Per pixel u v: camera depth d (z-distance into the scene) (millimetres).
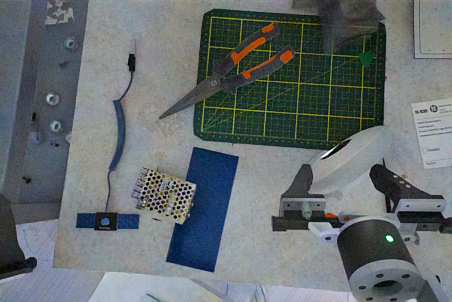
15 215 503
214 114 532
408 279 271
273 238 510
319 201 327
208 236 509
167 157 526
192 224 511
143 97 539
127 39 551
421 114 531
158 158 526
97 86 541
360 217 306
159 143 529
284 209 335
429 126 529
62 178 855
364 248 283
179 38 551
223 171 521
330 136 526
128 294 815
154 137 530
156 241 510
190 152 527
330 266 504
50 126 855
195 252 505
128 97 539
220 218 512
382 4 555
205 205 515
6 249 307
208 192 517
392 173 377
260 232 511
